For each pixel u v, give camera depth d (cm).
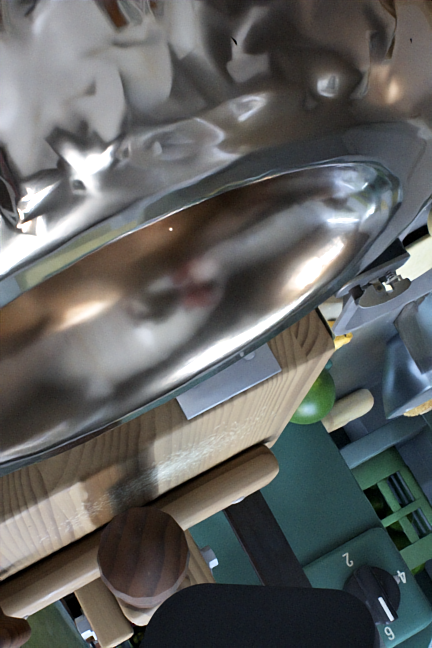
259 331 24.6
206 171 13.5
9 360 22.8
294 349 42.1
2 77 11.6
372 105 14.8
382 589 81.7
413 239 67.6
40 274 13.7
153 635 9.1
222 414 42.2
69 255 13.6
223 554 87.7
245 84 12.8
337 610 8.6
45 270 13.7
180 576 32.8
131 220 13.6
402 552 142.5
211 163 13.4
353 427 192.8
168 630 9.1
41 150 12.0
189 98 12.5
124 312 24.2
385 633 84.3
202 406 41.0
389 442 141.4
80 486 40.3
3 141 11.9
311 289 23.5
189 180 13.4
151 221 14.1
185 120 12.6
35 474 39.9
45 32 11.5
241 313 24.3
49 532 47.5
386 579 83.6
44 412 23.4
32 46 11.6
